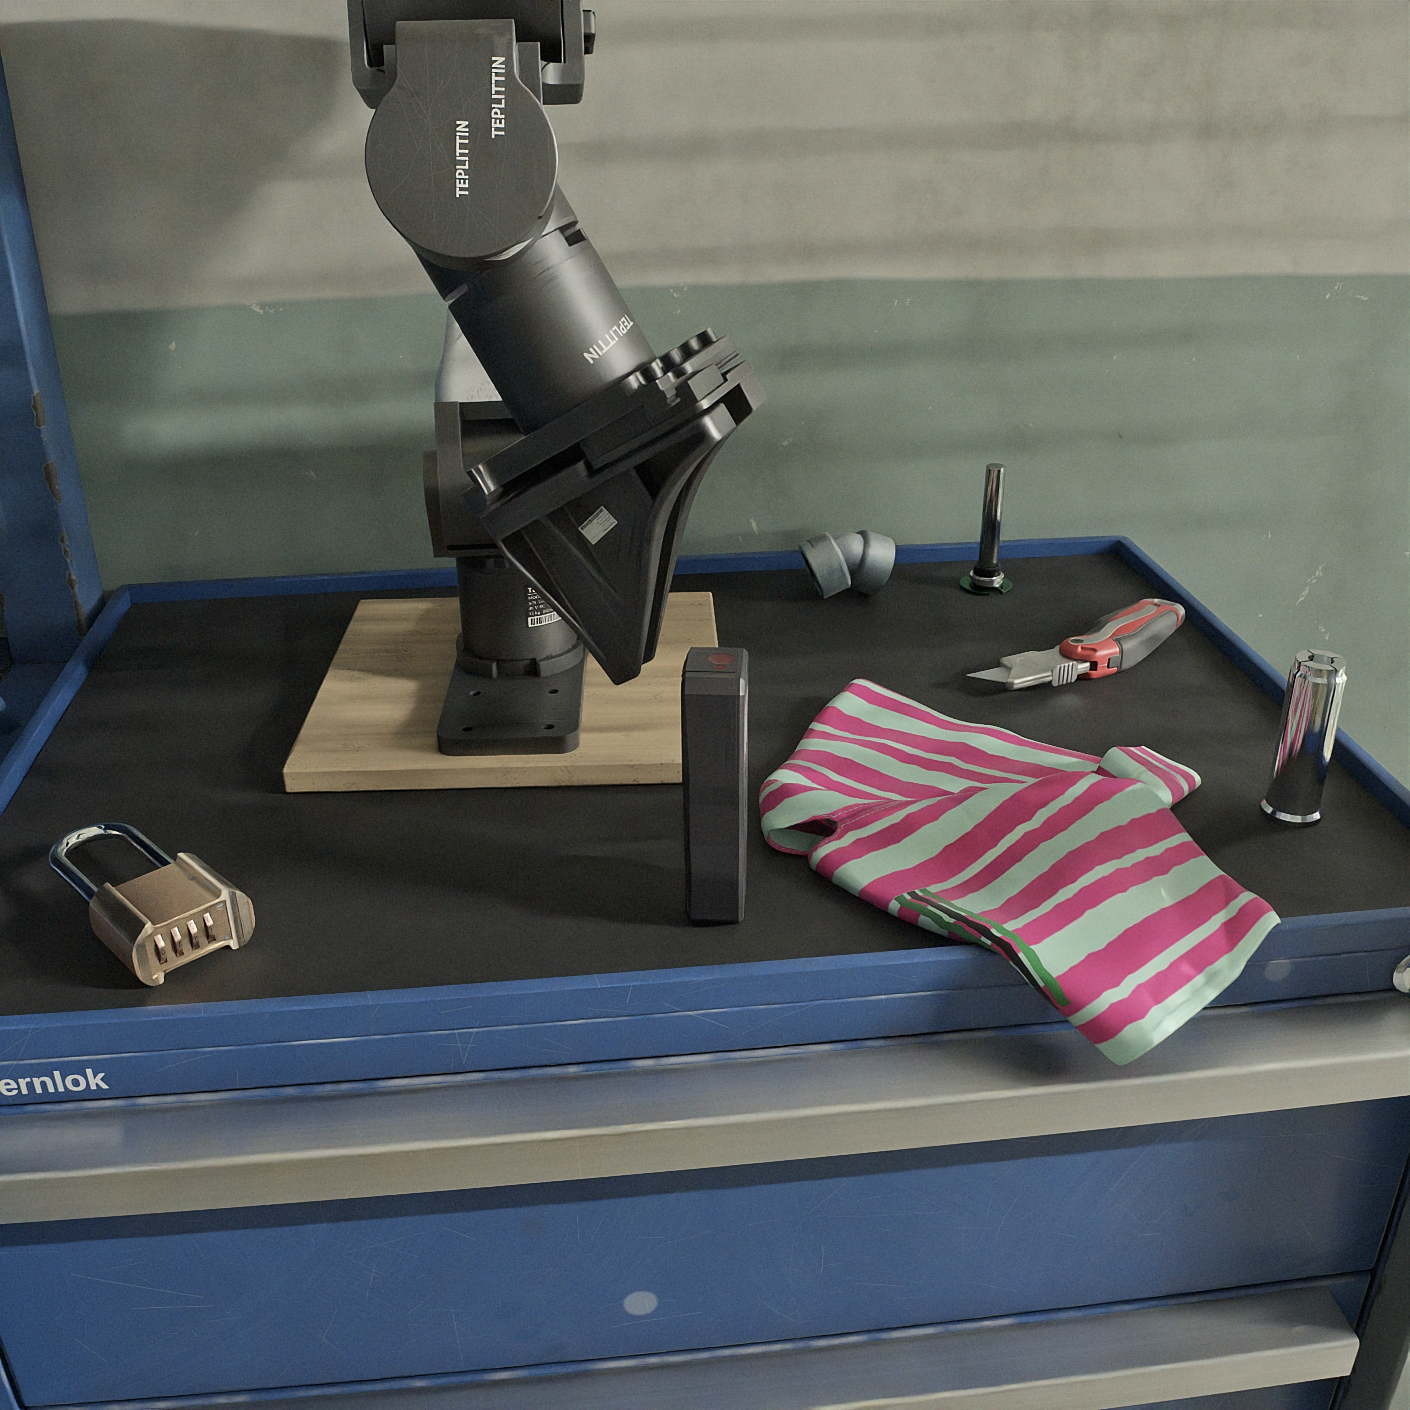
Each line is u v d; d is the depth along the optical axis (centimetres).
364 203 84.4
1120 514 99.3
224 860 64.6
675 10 81.7
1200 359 94.9
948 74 85.1
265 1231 58.3
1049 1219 63.4
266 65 80.4
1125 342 93.8
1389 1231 67.0
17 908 61.1
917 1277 64.1
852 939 58.9
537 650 75.6
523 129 42.2
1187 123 87.9
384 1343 62.0
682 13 81.9
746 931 59.5
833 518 96.9
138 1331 60.1
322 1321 61.0
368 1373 62.8
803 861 64.2
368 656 80.9
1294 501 100.4
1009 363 93.5
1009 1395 63.4
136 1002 55.4
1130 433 96.7
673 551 55.7
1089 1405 64.5
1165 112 87.5
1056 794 63.8
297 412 89.5
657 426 49.5
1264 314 94.0
